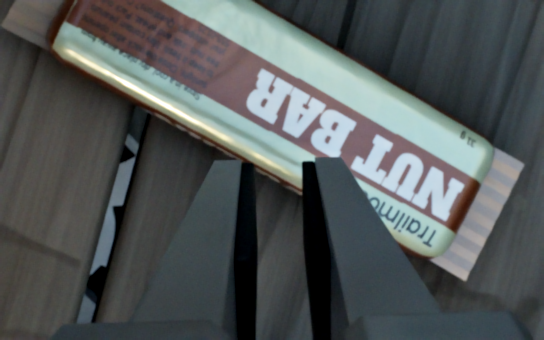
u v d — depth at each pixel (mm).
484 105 200
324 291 91
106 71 166
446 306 199
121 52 166
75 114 180
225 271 80
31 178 178
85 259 182
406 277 77
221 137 172
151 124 185
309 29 191
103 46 165
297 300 191
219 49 170
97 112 181
